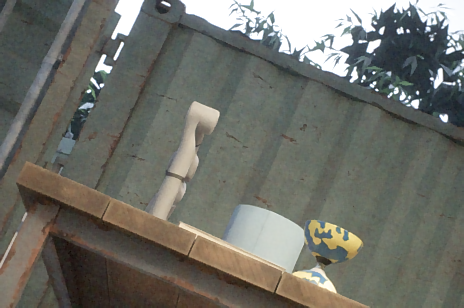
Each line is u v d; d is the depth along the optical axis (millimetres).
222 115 5448
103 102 5407
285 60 5523
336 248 2453
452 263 5350
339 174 5414
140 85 5440
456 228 5392
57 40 4639
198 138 3285
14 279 2283
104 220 2299
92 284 3061
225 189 5389
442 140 5504
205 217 5334
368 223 5402
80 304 3457
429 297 5304
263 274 2297
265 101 5509
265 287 2291
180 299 2756
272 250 2693
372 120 5490
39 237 2307
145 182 5343
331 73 5604
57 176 2309
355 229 5391
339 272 5336
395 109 5503
